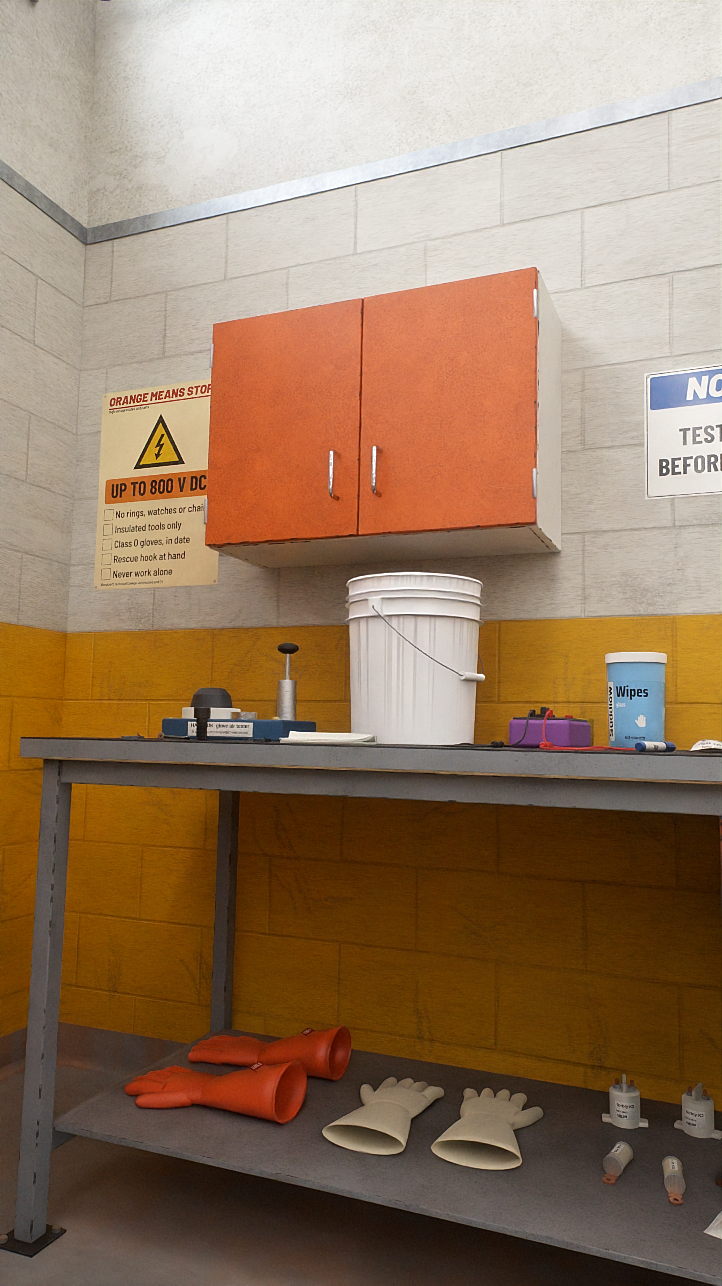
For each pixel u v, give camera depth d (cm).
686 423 207.8
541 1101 184.2
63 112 273.3
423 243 237.7
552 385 208.6
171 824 249.2
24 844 252.1
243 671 245.5
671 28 218.5
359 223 245.6
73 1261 159.7
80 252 278.8
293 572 242.7
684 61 216.6
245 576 248.2
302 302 249.9
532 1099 185.1
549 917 208.6
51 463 264.8
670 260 213.1
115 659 261.8
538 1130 170.7
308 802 234.3
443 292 201.5
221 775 159.3
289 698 200.9
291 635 241.0
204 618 251.8
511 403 192.9
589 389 217.2
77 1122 170.1
